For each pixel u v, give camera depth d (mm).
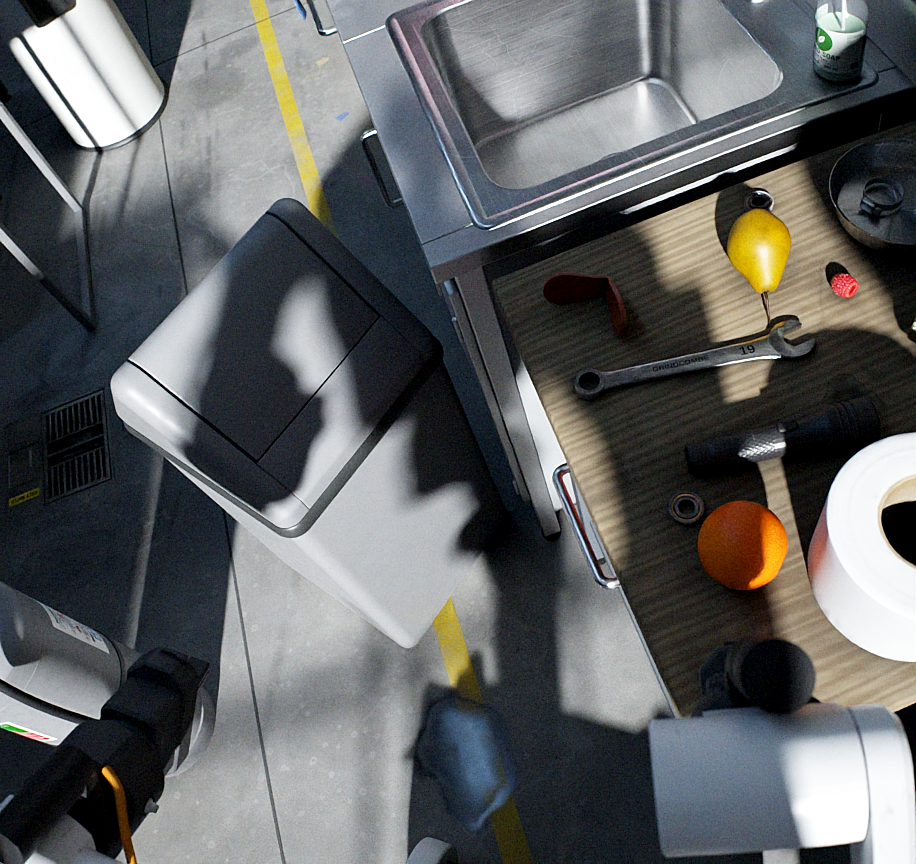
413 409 1232
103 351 2230
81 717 1246
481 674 1603
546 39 1253
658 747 403
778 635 699
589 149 1304
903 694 656
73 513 1994
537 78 1302
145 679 696
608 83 1345
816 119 937
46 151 2741
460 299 1073
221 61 2759
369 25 1196
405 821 1507
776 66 990
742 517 678
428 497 1400
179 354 1034
